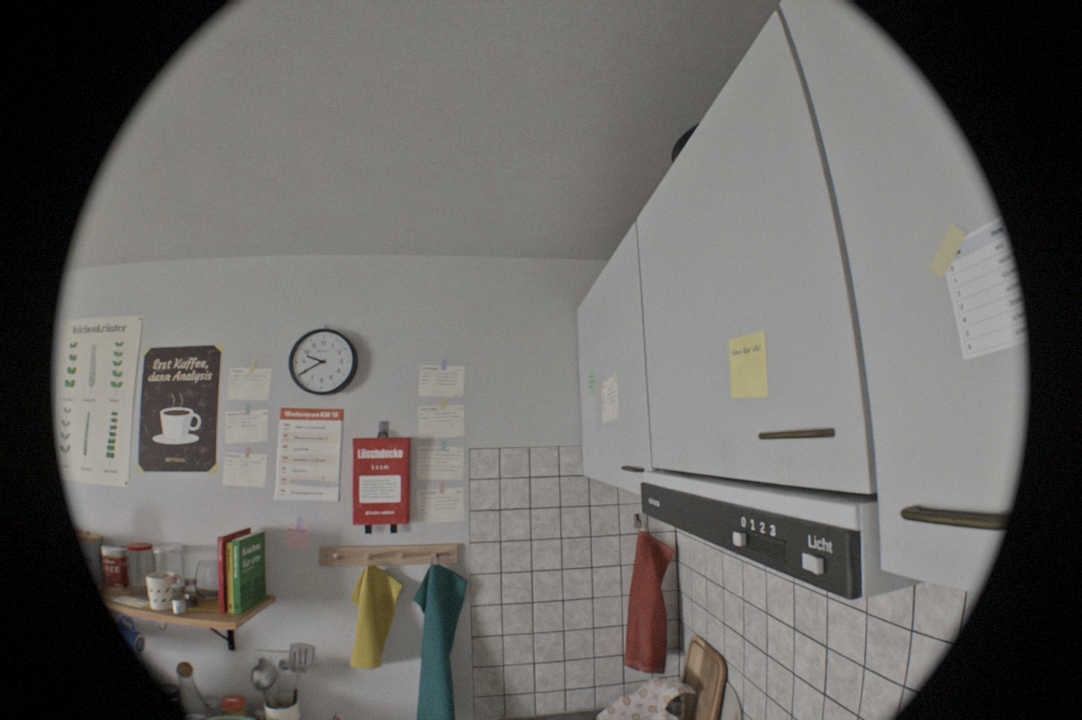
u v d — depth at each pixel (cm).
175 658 116.6
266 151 87.9
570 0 58.1
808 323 40.3
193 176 92.7
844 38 31.5
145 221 108.8
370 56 66.5
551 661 132.2
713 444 59.0
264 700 118.9
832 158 35.7
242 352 134.7
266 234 125.3
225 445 129.7
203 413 130.0
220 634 114.8
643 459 86.2
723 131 54.0
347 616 126.8
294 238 129.4
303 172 97.0
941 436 26.4
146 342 130.8
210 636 119.9
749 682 96.6
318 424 134.4
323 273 141.8
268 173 95.8
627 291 95.4
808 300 40.2
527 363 145.6
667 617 138.5
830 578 33.4
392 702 124.2
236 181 97.3
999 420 21.8
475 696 127.7
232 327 135.4
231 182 97.4
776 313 45.3
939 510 26.0
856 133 32.5
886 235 30.7
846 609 69.1
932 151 25.4
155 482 124.8
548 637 133.1
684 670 124.2
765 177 45.9
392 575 130.4
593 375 126.6
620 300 100.5
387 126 84.2
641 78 73.7
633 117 84.1
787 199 42.5
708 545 121.2
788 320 43.3
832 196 36.7
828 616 73.4
